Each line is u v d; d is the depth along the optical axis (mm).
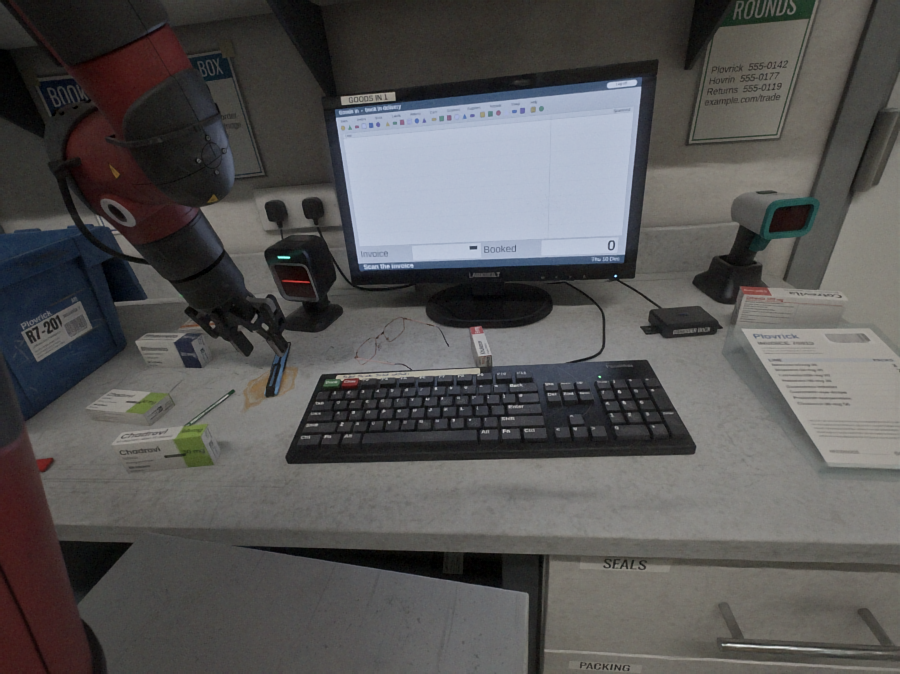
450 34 716
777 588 417
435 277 741
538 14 692
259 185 871
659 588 434
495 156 648
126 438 486
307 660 286
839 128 721
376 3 704
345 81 764
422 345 699
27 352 608
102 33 276
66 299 665
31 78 807
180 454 490
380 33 724
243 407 595
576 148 625
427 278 744
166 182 354
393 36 725
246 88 785
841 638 448
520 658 275
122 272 767
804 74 699
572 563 427
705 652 485
